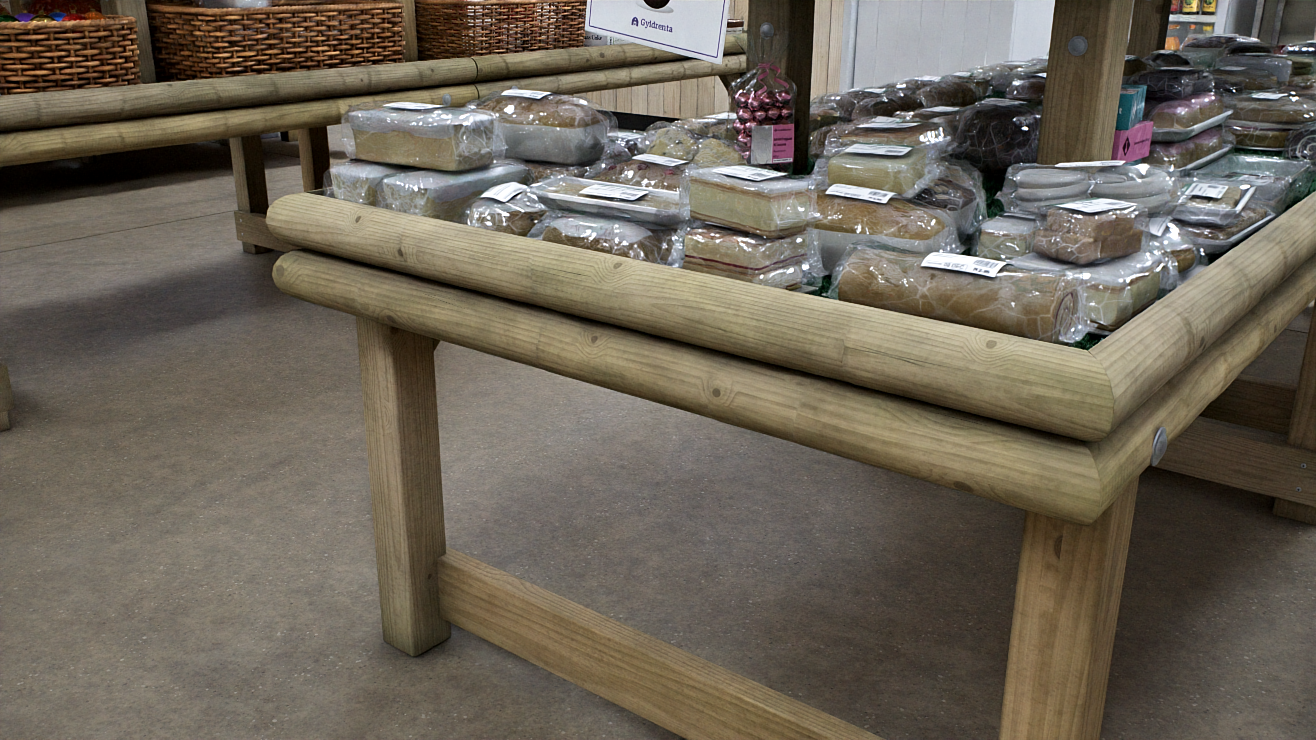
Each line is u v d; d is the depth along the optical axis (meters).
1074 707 1.013
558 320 1.162
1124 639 1.690
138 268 3.616
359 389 2.633
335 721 1.503
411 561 1.589
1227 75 2.352
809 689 1.571
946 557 1.914
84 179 4.988
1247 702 1.551
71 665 1.620
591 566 1.881
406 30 3.248
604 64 3.554
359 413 2.497
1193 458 2.108
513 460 2.270
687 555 1.916
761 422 1.020
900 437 0.935
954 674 1.605
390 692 1.561
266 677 1.593
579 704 1.537
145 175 5.086
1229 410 2.354
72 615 1.741
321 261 1.381
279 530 1.994
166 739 1.469
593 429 2.419
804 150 1.724
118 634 1.693
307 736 1.474
